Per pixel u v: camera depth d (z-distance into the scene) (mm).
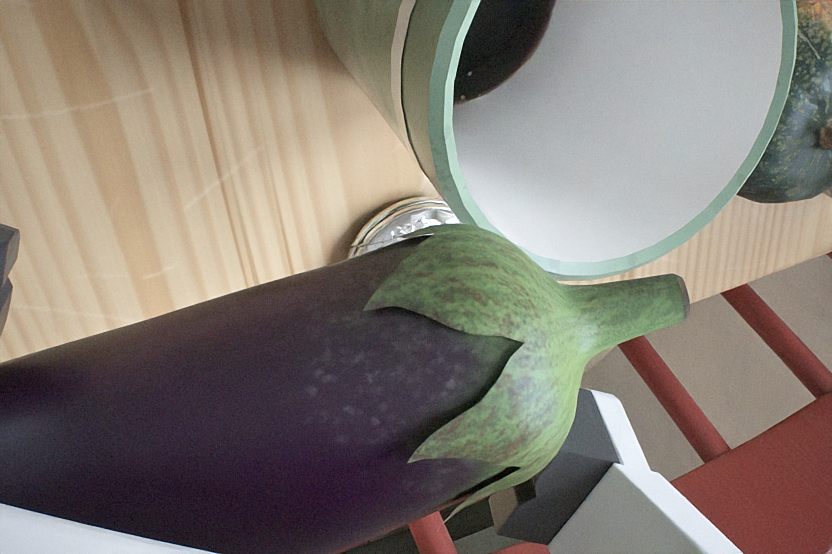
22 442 79
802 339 726
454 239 87
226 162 215
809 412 319
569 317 90
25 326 215
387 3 136
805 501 287
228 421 79
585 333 91
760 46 144
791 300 727
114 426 79
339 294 85
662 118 168
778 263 332
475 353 81
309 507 81
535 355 82
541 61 203
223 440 79
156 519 79
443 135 121
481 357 81
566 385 86
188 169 211
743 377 836
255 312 86
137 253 218
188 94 201
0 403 82
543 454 87
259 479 79
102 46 185
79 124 193
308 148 222
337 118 221
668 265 304
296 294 87
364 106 222
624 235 155
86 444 79
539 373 82
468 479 86
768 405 805
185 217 218
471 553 1375
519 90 203
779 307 747
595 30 188
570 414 89
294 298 86
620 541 100
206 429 79
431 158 125
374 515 85
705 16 154
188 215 218
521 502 104
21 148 190
